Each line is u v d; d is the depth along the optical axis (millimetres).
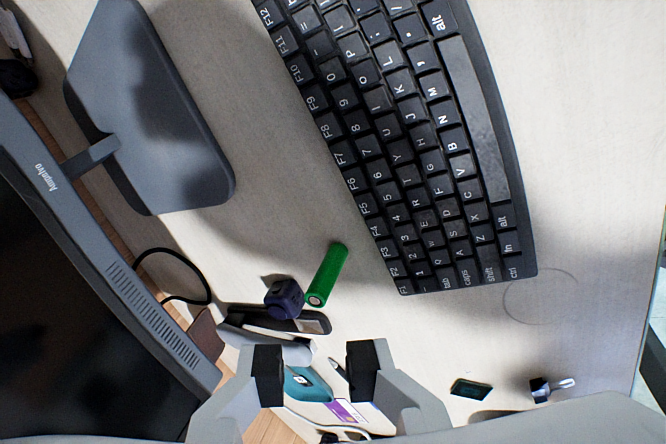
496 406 390
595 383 308
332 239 310
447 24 162
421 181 227
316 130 250
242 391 98
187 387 299
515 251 232
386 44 180
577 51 157
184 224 370
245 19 212
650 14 139
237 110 261
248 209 322
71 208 235
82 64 266
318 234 312
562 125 185
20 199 200
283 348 349
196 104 269
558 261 243
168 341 298
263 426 618
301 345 347
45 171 218
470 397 385
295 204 299
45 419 190
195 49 237
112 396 234
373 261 309
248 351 113
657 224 194
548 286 260
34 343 193
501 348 322
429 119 206
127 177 340
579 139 185
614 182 191
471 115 189
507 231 226
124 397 243
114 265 263
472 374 363
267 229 330
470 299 298
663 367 407
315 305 270
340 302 359
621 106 164
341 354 420
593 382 308
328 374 464
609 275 231
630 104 161
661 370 406
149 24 228
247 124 266
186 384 299
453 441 72
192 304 476
